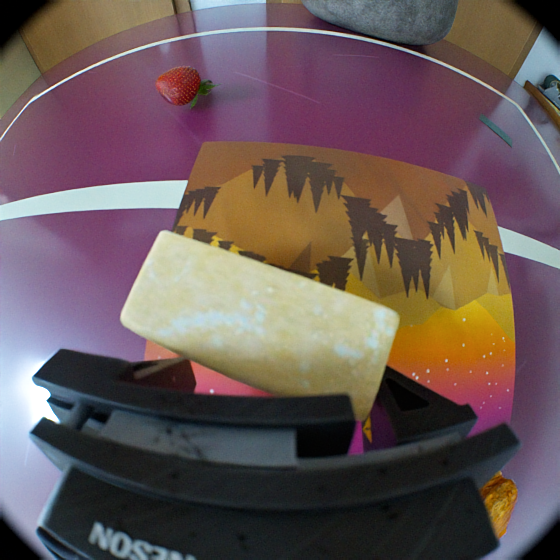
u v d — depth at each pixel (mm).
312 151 170
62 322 131
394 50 263
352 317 79
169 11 413
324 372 73
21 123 241
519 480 91
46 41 293
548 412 108
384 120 189
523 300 139
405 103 203
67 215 157
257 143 172
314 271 142
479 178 174
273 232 149
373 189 160
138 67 240
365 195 159
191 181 161
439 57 283
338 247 146
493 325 132
